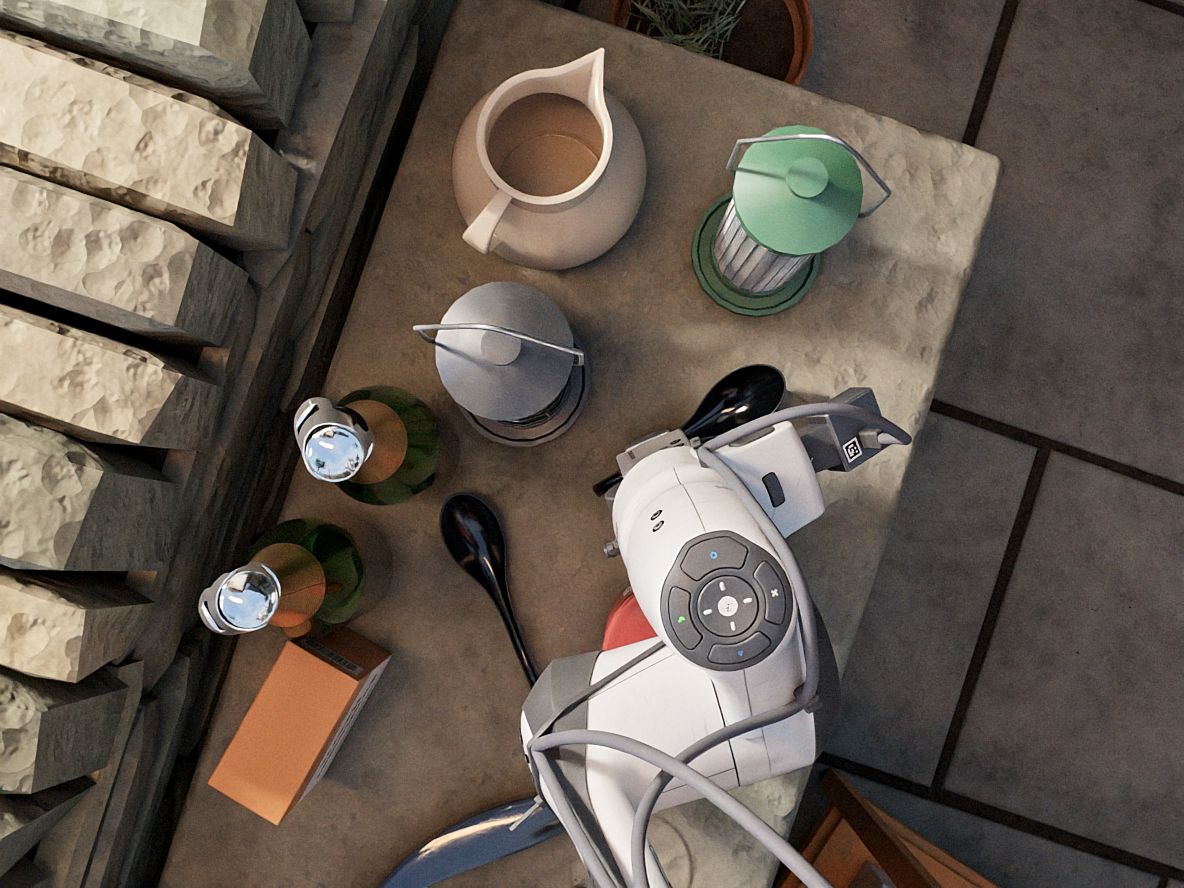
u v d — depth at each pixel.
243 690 1.017
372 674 0.935
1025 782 1.787
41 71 0.757
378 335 1.026
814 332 1.025
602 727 0.725
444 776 1.014
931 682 1.791
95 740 0.837
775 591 0.676
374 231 1.157
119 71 0.772
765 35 1.629
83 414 0.749
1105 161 1.816
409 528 1.021
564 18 1.035
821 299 1.026
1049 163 1.816
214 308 0.830
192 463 0.898
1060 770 1.787
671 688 0.730
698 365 1.025
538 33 1.034
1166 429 1.803
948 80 1.820
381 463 0.796
